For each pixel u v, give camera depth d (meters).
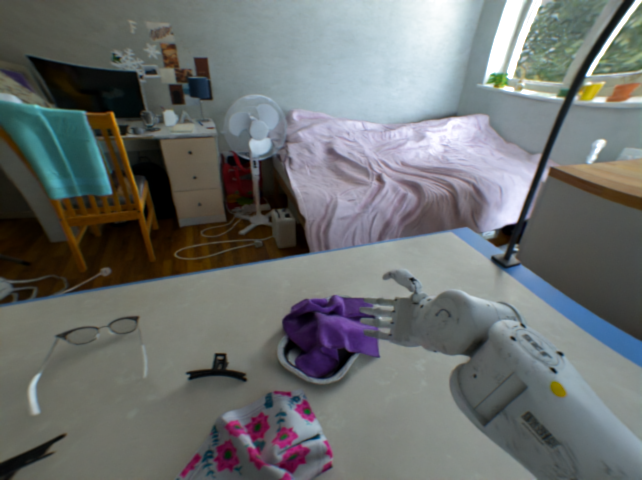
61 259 2.255
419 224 2.185
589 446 0.278
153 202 2.661
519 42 3.035
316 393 0.625
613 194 1.185
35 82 2.319
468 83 3.358
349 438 0.557
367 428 0.572
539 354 0.323
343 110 3.136
